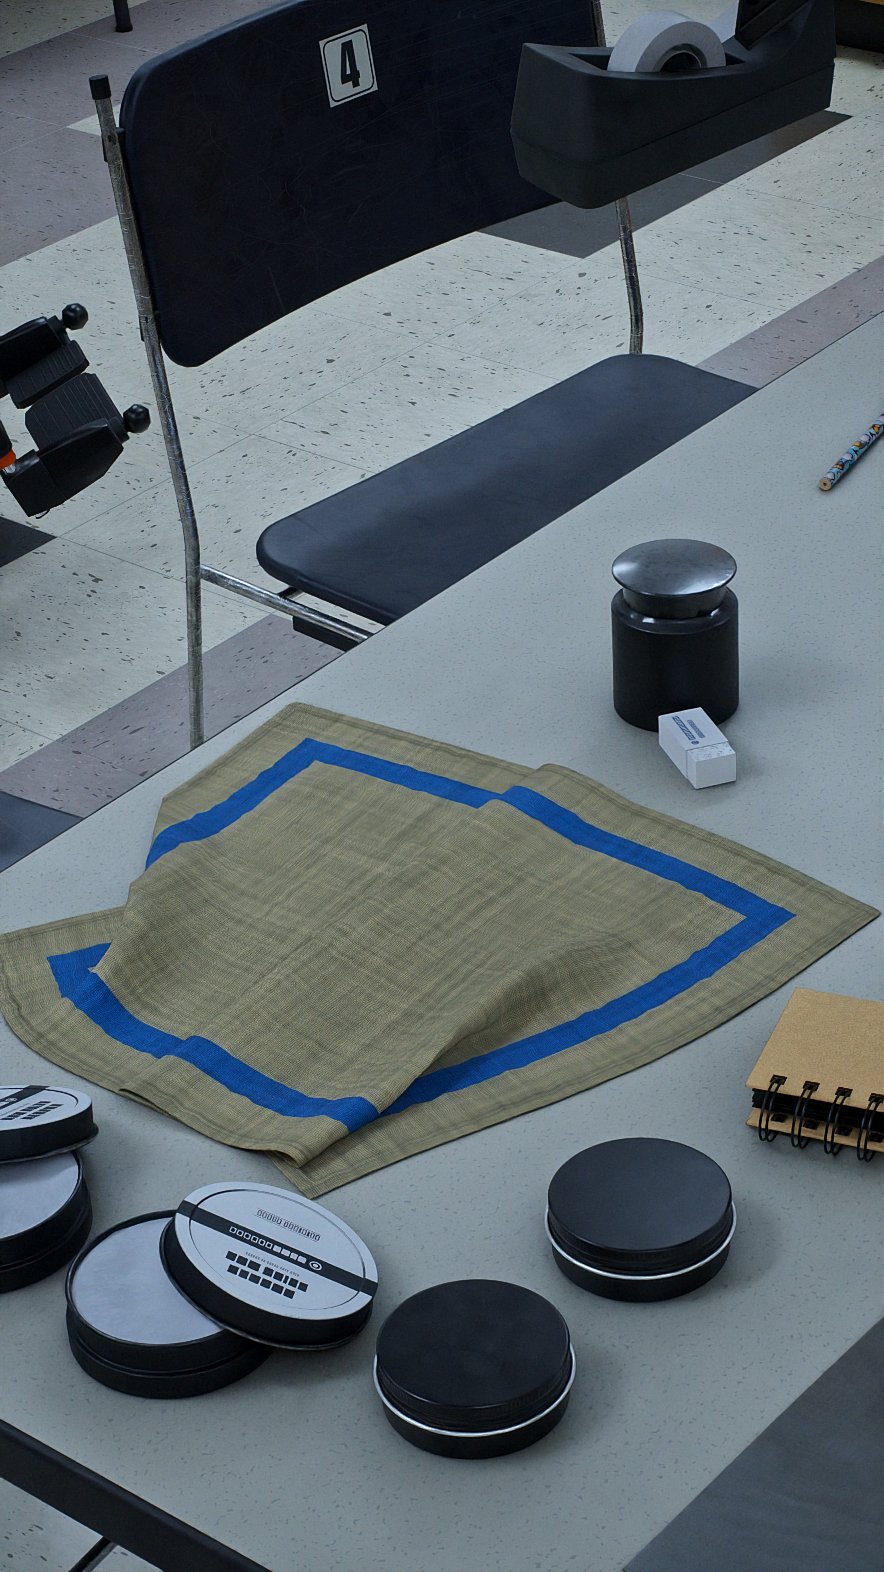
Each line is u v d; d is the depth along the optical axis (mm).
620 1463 1092
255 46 2313
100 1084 1292
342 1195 1225
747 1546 1054
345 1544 1066
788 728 1509
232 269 2328
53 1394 1137
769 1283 1168
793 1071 1239
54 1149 1210
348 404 3636
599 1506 1075
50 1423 1124
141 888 1378
